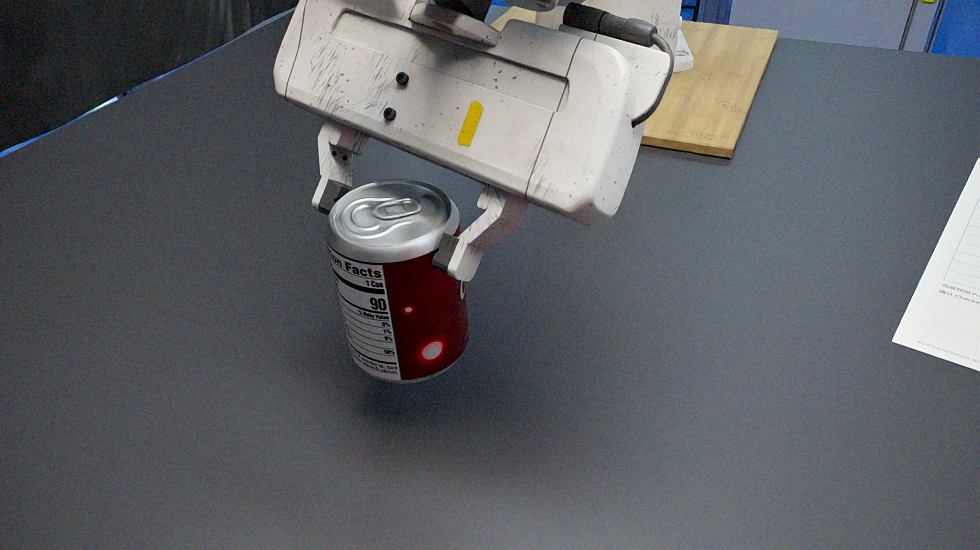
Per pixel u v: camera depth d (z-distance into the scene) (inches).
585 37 14.25
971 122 30.12
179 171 27.61
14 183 26.97
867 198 25.71
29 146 29.20
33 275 22.66
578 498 16.16
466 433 17.61
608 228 24.42
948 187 26.22
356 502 16.13
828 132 29.62
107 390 18.85
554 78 13.93
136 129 30.33
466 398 18.49
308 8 16.37
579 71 13.61
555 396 18.52
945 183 26.43
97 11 31.23
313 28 16.44
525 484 16.45
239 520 15.82
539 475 16.64
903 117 30.57
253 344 20.13
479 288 21.97
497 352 19.79
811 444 17.29
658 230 24.30
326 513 15.92
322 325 20.72
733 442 17.34
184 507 16.09
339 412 18.17
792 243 23.65
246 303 21.51
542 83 14.02
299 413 18.16
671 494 16.22
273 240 24.03
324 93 16.14
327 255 23.35
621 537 15.40
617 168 13.70
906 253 23.17
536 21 33.62
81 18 30.58
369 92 15.62
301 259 23.20
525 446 17.29
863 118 30.55
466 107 14.56
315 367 19.41
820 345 19.92
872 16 74.61
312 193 26.32
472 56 14.76
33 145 29.26
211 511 16.00
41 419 18.12
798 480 16.50
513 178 13.93
